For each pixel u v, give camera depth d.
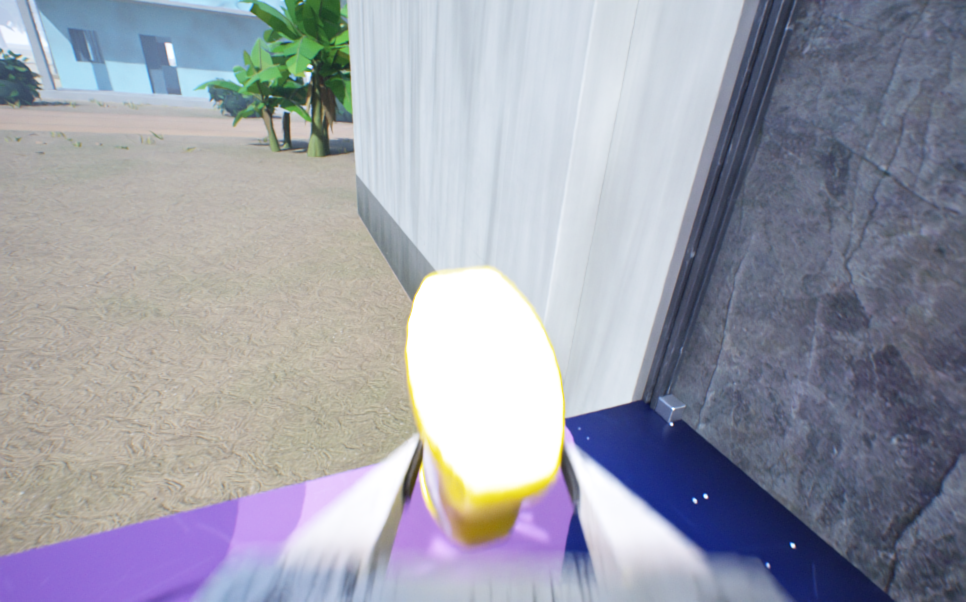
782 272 0.689
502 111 1.619
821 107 0.614
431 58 2.248
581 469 0.149
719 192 0.728
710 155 0.861
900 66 0.533
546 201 1.202
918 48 0.516
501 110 1.625
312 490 0.677
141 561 0.560
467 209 2.036
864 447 0.614
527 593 0.071
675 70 0.913
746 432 0.778
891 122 0.547
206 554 0.575
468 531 0.211
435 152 2.357
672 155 0.944
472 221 1.998
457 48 1.931
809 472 0.686
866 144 0.572
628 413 0.911
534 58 1.177
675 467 0.786
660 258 1.007
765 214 0.703
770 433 0.737
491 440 0.149
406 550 0.604
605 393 1.250
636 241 1.071
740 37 0.781
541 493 0.159
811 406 0.672
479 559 0.602
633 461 0.791
